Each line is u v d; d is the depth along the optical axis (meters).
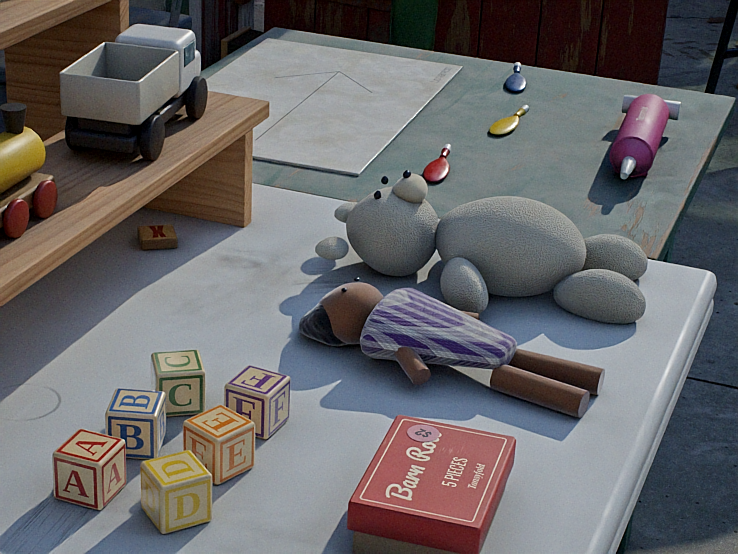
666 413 1.301
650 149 1.746
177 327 1.337
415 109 1.950
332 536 1.060
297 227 1.552
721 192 3.719
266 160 1.767
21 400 1.210
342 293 1.299
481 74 2.113
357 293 1.299
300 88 2.006
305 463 1.144
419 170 1.763
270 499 1.098
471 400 1.243
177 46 1.416
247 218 1.547
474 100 2.007
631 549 2.328
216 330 1.335
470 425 1.207
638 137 1.745
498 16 4.207
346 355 1.304
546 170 1.782
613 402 1.251
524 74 2.122
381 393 1.247
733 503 2.458
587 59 4.140
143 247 1.479
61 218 1.245
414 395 1.247
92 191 1.301
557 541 1.067
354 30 4.423
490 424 1.210
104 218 1.258
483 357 1.247
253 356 1.295
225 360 1.286
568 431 1.205
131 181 1.326
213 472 1.106
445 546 1.010
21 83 1.576
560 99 2.028
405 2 4.004
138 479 1.114
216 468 1.103
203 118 1.485
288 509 1.088
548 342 1.344
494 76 2.107
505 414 1.225
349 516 1.024
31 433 1.165
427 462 1.070
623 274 1.454
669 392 1.286
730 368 2.883
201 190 1.546
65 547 1.033
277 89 1.998
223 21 4.404
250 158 1.524
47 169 1.342
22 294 1.382
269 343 1.318
